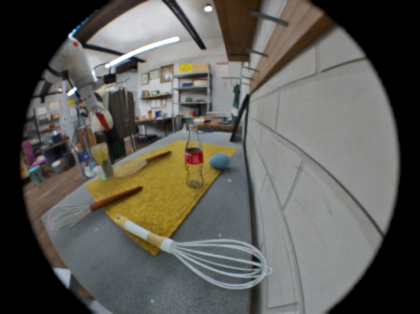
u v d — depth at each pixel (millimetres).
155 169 437
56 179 1492
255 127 442
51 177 1512
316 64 68
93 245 144
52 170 1808
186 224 234
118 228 198
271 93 231
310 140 98
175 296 106
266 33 196
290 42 85
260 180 302
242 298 104
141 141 3207
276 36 118
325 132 74
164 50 2452
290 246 100
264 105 301
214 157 425
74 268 84
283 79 156
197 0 850
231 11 231
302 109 111
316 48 58
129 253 156
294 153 134
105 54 1835
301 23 50
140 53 2481
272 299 82
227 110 2953
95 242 151
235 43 486
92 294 64
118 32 1210
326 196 68
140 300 88
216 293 114
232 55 651
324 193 71
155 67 2720
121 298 81
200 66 2267
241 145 743
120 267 127
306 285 50
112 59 2269
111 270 116
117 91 1297
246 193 330
